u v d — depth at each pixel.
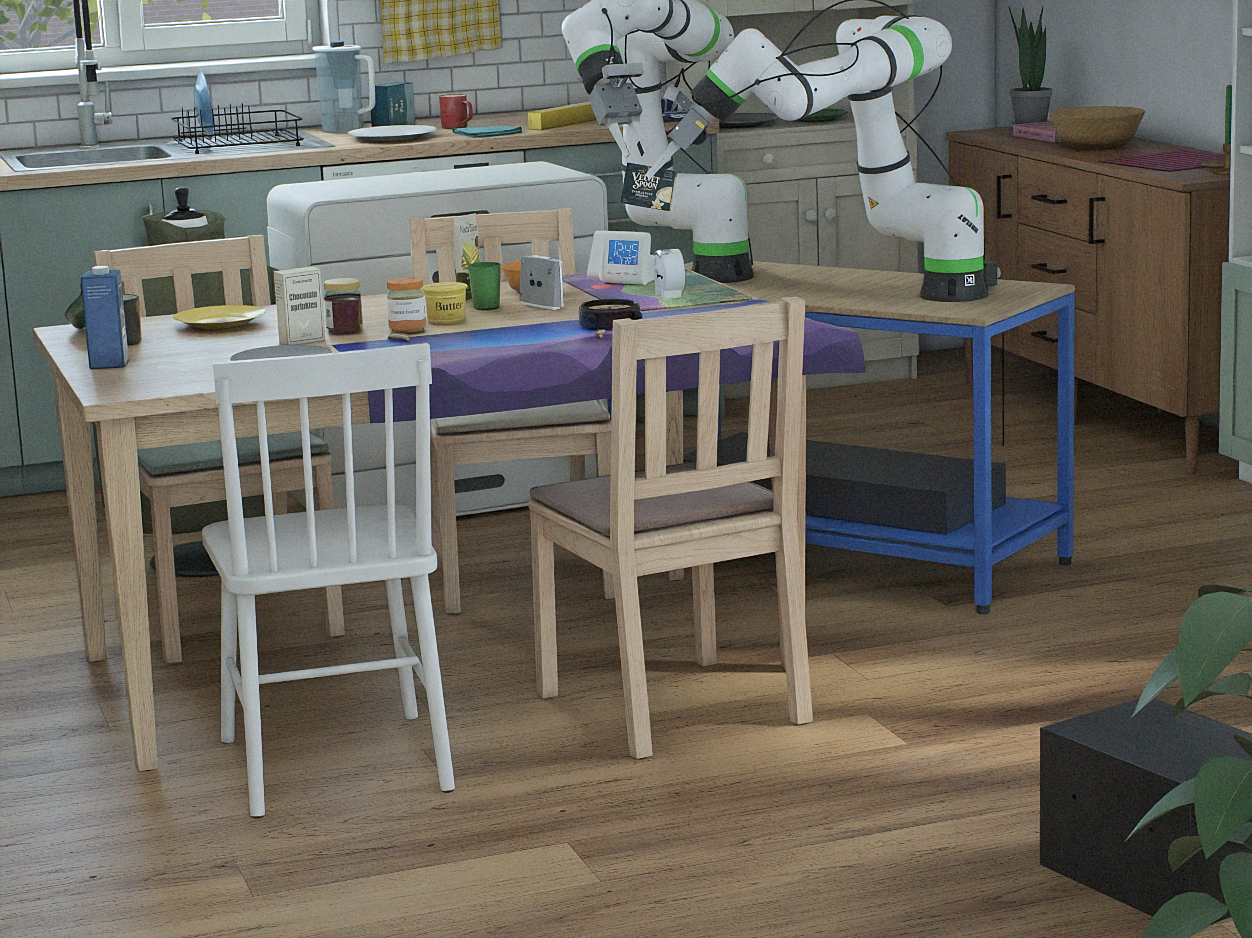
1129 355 6.922
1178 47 7.270
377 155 7.098
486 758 4.899
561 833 4.517
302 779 4.827
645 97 6.018
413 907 4.228
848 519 5.900
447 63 7.734
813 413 7.663
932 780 4.696
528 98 7.845
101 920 4.226
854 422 7.527
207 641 5.692
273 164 7.005
